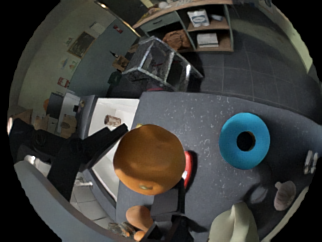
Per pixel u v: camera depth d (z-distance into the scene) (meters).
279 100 0.594
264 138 0.100
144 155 0.050
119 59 2.280
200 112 0.199
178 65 1.440
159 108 0.254
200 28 0.794
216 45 1.024
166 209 0.054
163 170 0.051
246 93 0.859
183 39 1.111
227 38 0.970
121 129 0.065
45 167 0.237
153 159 0.051
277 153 0.094
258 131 0.109
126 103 0.395
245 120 0.121
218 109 0.180
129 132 0.068
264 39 0.666
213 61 1.149
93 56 1.679
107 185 0.378
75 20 0.682
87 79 1.760
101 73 2.034
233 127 0.129
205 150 0.176
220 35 1.040
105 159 0.662
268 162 0.102
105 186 0.367
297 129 0.066
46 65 0.678
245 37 0.893
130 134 0.064
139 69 0.638
